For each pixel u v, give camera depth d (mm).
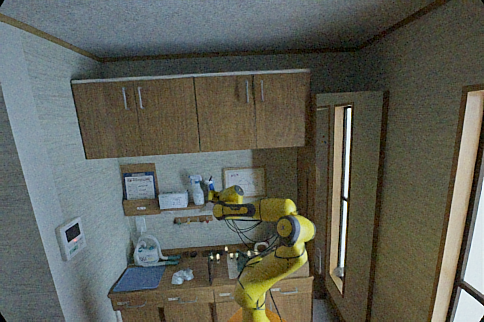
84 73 1249
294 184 1660
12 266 928
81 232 1108
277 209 921
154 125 1195
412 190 1083
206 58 1446
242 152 1588
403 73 1092
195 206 1542
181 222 1657
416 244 1076
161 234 1681
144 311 1414
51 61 1021
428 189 989
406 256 1148
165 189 1611
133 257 1675
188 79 1157
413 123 1051
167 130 1204
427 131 976
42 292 961
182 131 1210
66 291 1018
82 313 1108
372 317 1491
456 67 826
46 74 988
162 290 1331
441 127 907
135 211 1576
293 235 794
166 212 1647
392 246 1253
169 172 1587
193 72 1459
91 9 818
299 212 1629
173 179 1599
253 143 1246
